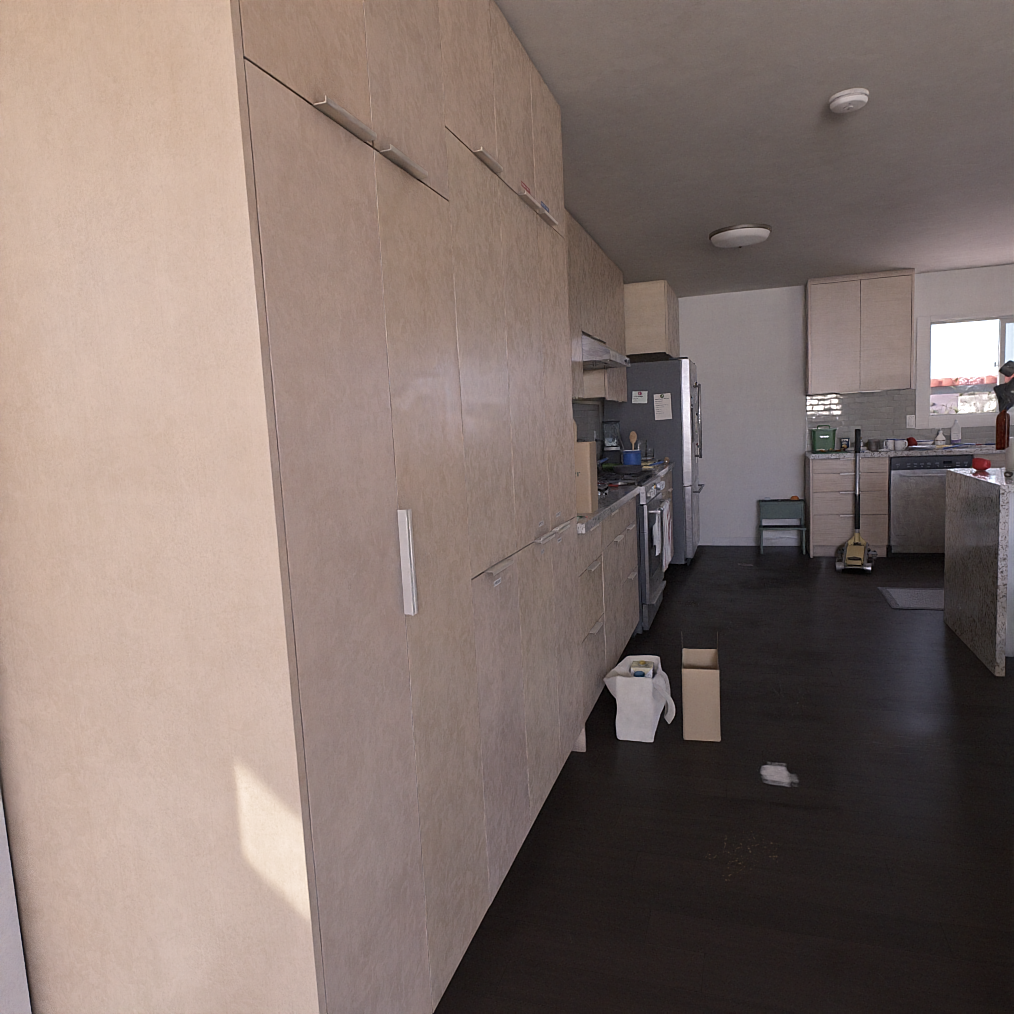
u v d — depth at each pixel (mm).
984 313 6249
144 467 1068
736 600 5054
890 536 6156
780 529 6571
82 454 1102
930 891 1943
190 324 1011
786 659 3807
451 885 1579
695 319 7004
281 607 1023
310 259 1096
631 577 3912
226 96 949
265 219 994
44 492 1135
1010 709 3055
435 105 1546
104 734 1160
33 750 1216
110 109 1008
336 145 1170
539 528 2276
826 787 2503
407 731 1386
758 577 5721
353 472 1208
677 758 2769
